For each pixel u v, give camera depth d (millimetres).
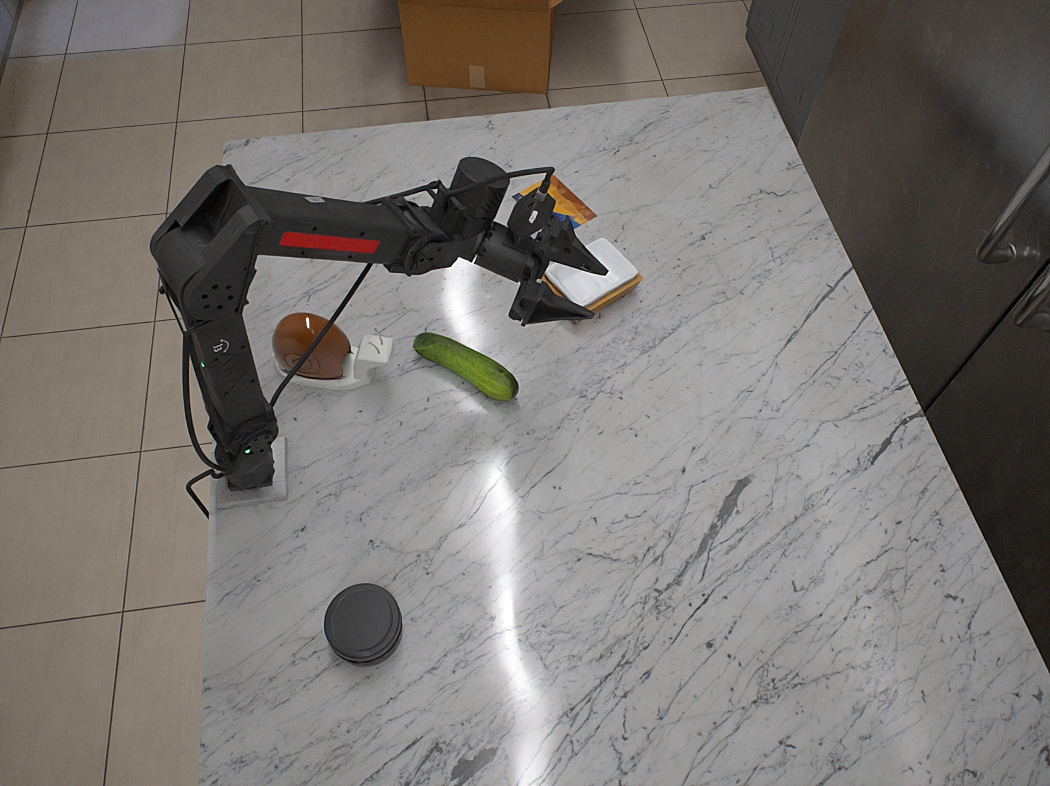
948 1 1286
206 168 2584
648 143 1439
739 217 1349
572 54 2901
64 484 2009
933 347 1432
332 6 3032
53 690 1756
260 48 2899
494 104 2757
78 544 1928
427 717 937
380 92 2783
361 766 909
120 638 1815
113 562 1906
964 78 1270
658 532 1058
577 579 1024
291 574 1024
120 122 2690
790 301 1259
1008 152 1193
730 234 1329
